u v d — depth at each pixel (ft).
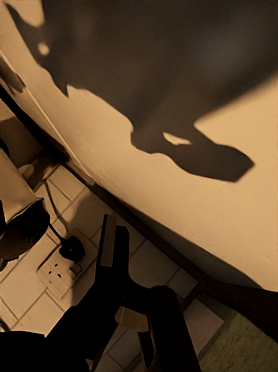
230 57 0.197
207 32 0.191
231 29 0.173
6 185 1.284
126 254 0.358
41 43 0.460
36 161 2.101
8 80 1.114
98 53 0.347
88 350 0.207
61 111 0.827
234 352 0.671
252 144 0.270
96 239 1.864
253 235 0.480
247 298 1.640
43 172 2.058
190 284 1.696
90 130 0.752
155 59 0.272
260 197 0.347
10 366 0.189
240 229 0.508
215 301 1.161
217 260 0.959
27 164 2.056
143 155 0.585
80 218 1.931
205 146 0.351
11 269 1.827
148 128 0.443
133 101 0.398
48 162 2.087
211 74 0.230
